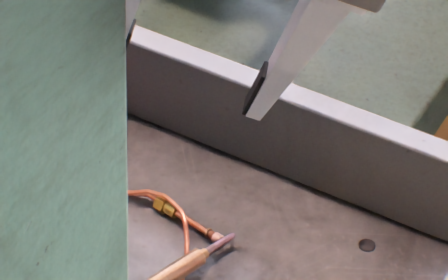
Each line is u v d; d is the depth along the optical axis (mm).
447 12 1156
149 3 1149
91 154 375
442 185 738
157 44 801
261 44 1108
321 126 760
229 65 787
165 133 829
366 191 771
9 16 309
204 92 794
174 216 766
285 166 794
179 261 722
